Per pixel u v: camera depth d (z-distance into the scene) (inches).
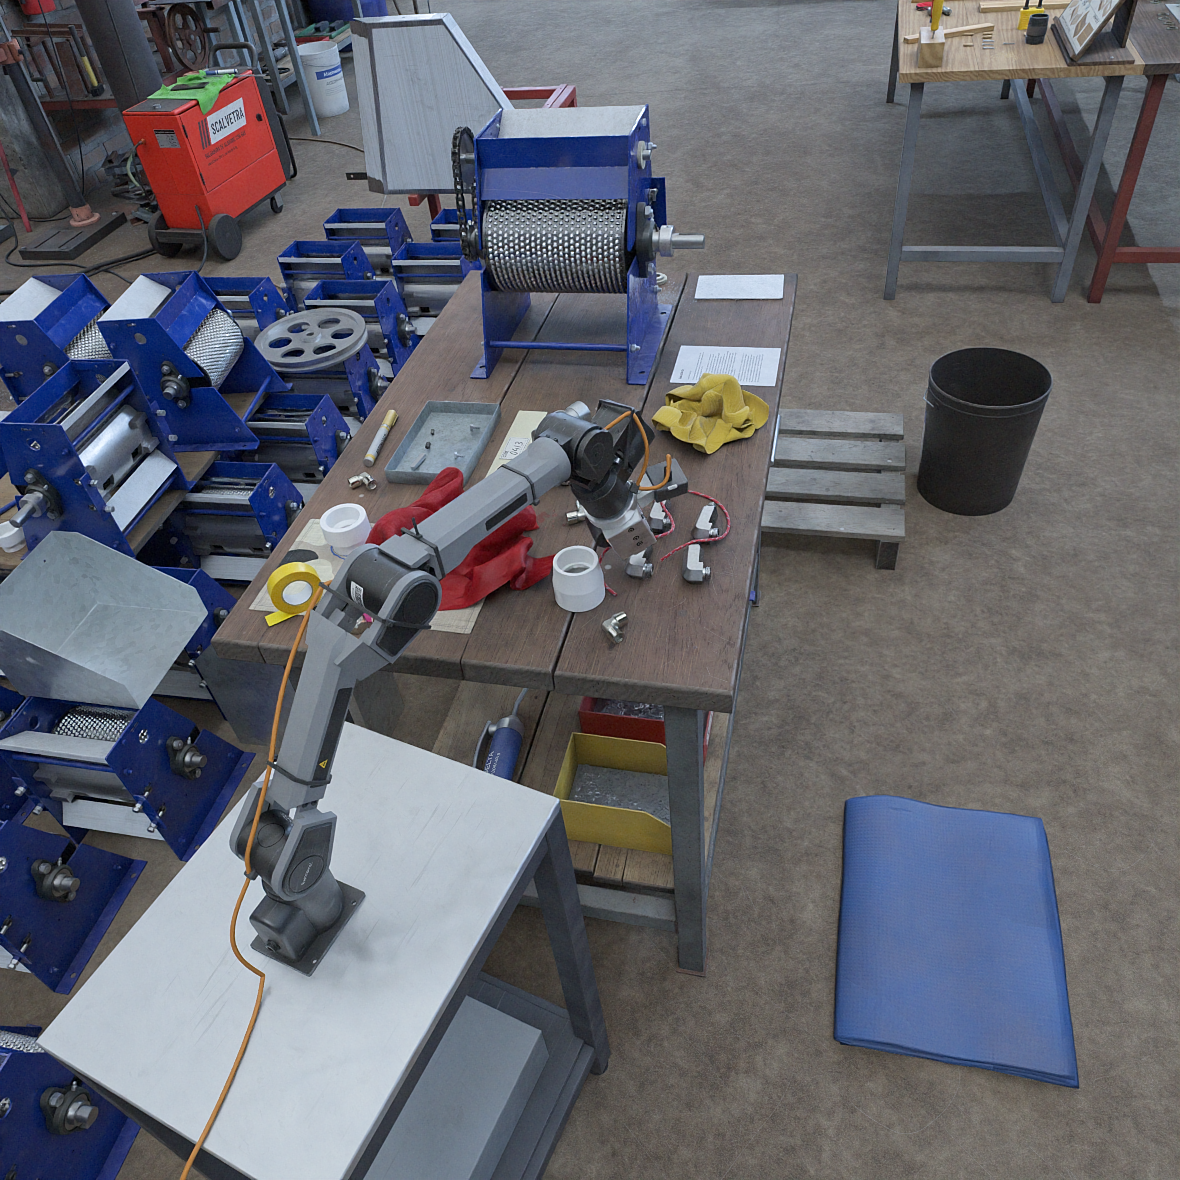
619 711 73.98
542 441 39.31
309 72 225.02
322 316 117.00
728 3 277.63
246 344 100.83
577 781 69.76
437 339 71.05
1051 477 104.32
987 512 100.54
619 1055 64.02
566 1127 61.08
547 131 62.94
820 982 66.31
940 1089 60.59
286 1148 33.12
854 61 223.90
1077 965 65.46
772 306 69.76
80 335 96.14
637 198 61.09
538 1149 55.42
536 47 261.90
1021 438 94.02
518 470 38.50
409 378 67.15
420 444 60.68
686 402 58.71
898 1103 60.23
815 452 104.03
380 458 60.05
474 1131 52.40
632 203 59.77
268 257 171.20
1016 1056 60.27
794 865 73.06
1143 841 71.73
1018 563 94.96
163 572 85.27
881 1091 60.84
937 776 77.67
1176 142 169.60
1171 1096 59.04
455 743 75.07
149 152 162.83
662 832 64.16
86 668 69.71
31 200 195.38
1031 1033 60.99
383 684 83.82
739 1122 60.32
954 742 79.96
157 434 87.68
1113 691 82.24
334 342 111.60
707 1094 61.70
